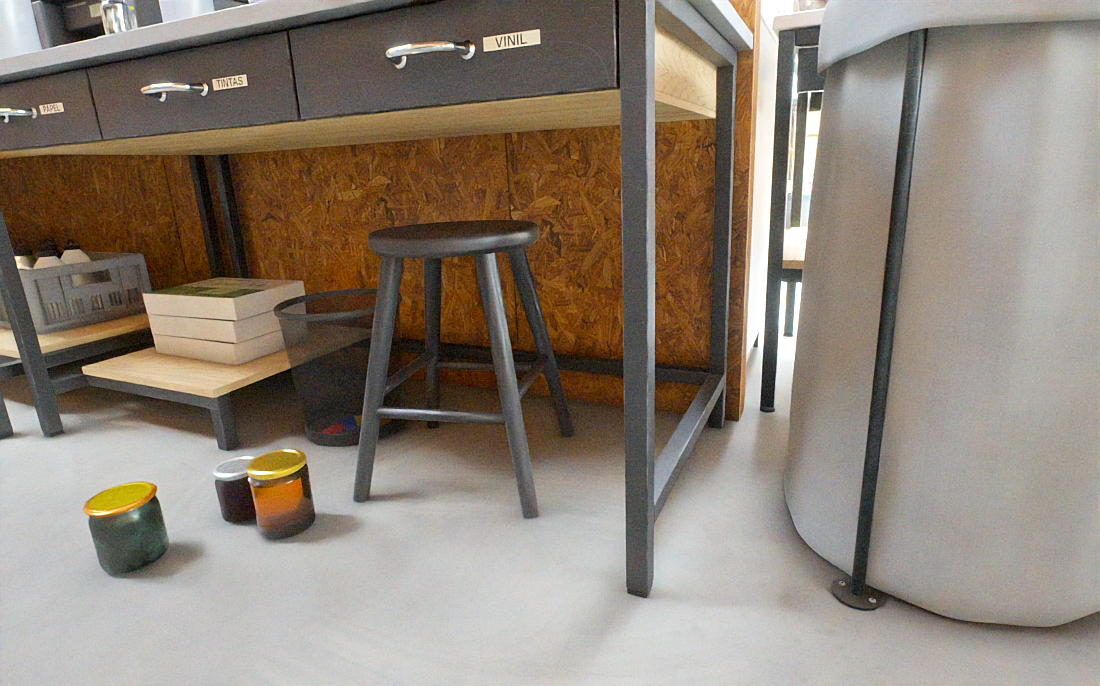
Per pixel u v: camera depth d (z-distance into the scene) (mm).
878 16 621
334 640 720
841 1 681
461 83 689
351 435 1235
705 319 1252
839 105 749
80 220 2107
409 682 656
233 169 1723
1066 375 604
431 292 1159
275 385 1628
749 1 1068
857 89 685
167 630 748
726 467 1090
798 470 854
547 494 1027
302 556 884
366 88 745
